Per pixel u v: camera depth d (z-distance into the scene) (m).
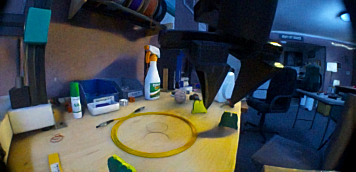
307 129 1.402
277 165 0.435
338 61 1.825
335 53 1.874
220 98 0.499
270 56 0.118
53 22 0.332
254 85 0.129
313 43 2.338
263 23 0.078
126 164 0.102
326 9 1.045
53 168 0.093
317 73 1.154
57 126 0.194
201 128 0.272
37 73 0.152
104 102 0.366
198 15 0.157
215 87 0.112
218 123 0.298
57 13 0.336
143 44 0.836
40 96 0.160
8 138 0.076
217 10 0.124
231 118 0.262
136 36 0.769
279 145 0.604
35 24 0.117
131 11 0.483
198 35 0.103
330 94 0.788
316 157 0.372
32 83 0.142
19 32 0.095
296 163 0.396
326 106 1.701
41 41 0.134
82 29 0.458
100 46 0.561
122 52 0.692
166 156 0.172
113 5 0.402
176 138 0.228
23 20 0.096
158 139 0.221
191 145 0.205
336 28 1.337
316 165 0.321
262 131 1.444
